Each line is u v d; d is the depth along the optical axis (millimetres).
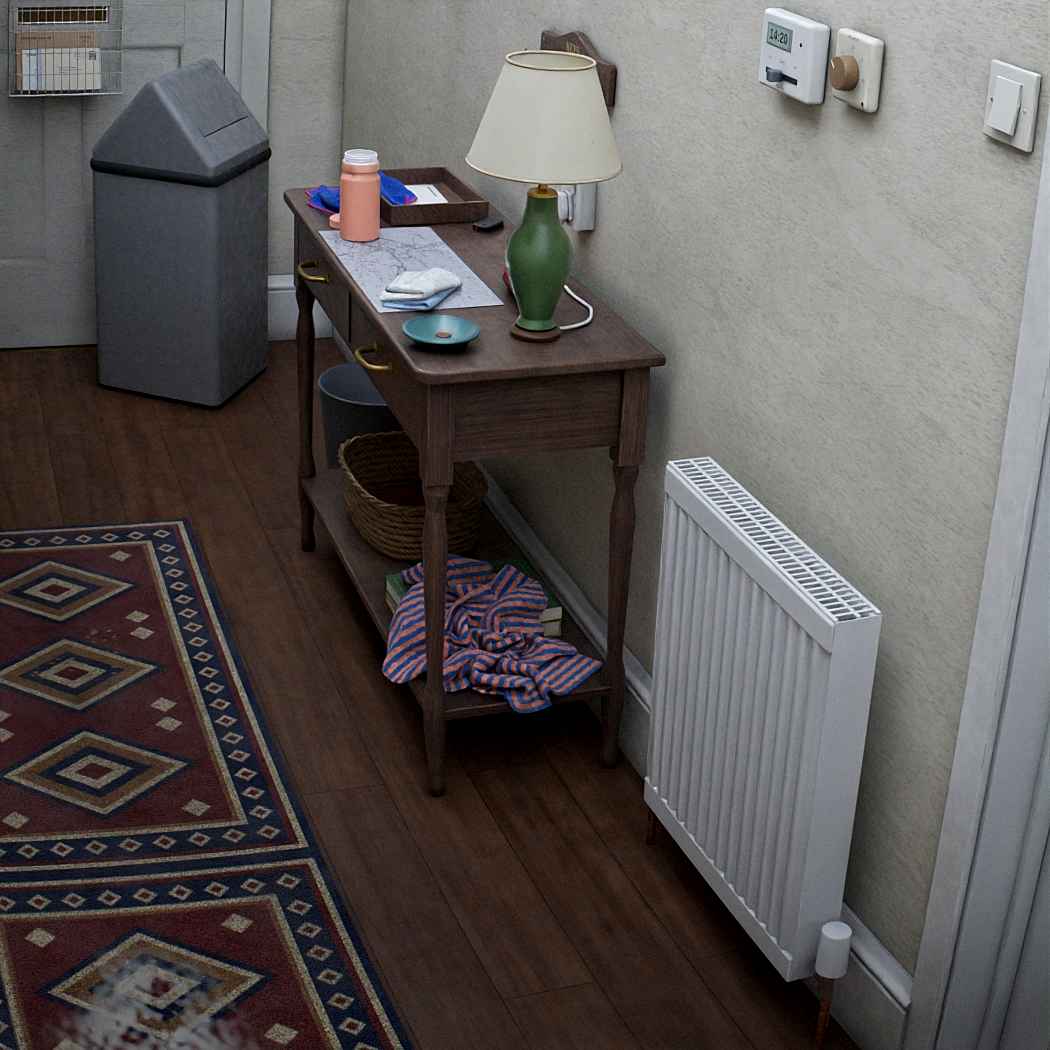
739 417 2455
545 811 2656
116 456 3768
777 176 2329
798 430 2296
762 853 2156
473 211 3209
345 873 2405
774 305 2348
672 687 2406
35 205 4257
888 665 2099
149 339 4087
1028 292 1800
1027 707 1887
